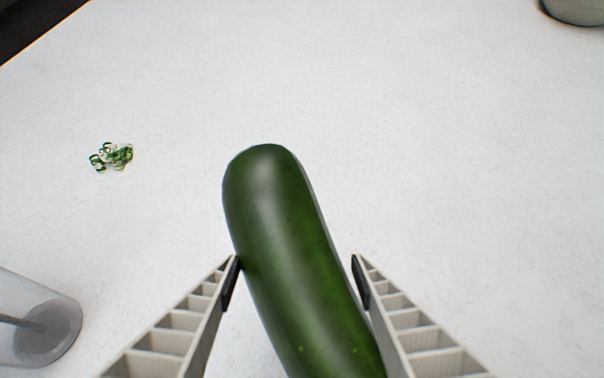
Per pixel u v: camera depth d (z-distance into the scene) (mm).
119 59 463
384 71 437
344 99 408
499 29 489
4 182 344
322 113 394
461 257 289
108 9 542
